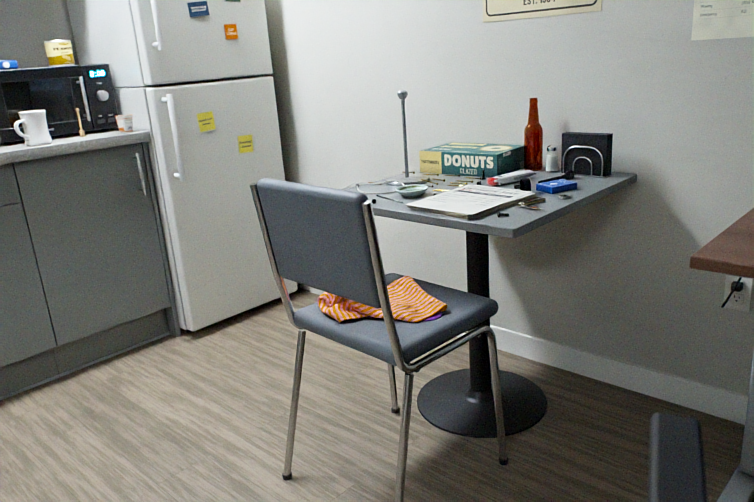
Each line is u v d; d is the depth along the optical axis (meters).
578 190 1.772
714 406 1.960
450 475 1.784
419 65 2.406
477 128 2.301
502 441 1.787
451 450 1.894
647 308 2.038
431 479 1.774
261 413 2.167
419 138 2.500
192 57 2.556
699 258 1.188
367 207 1.277
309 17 2.743
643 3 1.804
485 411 2.049
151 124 2.542
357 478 1.800
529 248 2.284
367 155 2.723
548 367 2.331
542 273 2.275
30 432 2.155
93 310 2.525
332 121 2.817
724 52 1.698
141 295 2.664
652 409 2.025
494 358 1.703
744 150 1.727
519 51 2.107
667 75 1.811
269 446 1.979
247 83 2.762
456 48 2.273
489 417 2.020
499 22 2.129
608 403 2.076
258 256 2.953
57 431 2.149
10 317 2.306
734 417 1.926
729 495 1.574
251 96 2.788
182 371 2.506
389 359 1.457
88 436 2.106
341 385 2.312
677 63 1.785
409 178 2.036
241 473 1.859
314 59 2.791
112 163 2.487
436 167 2.147
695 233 1.873
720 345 1.910
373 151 2.692
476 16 2.183
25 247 2.305
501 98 2.201
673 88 1.809
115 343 2.683
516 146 2.113
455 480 1.762
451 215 1.591
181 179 2.545
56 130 2.465
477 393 2.102
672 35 1.774
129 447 2.028
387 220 2.744
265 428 2.077
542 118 2.114
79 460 1.979
